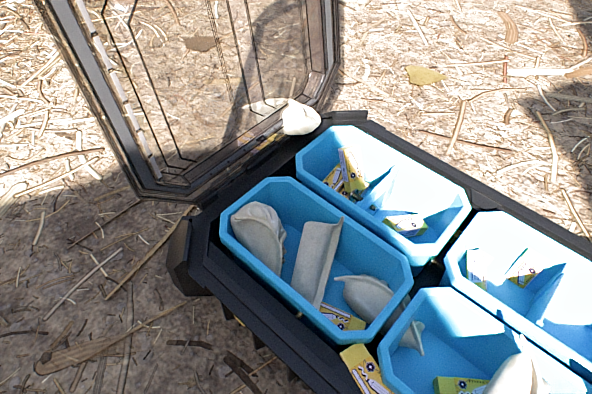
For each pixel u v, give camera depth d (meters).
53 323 0.336
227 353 0.323
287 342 0.267
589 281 0.302
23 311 0.342
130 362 0.317
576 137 0.500
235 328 0.336
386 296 0.316
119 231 0.396
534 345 0.258
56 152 0.464
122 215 0.408
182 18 0.671
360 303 0.316
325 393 0.251
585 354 0.312
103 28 0.645
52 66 0.574
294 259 0.362
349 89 0.554
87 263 0.372
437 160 0.381
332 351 0.267
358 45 0.628
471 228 0.315
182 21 0.665
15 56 0.588
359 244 0.323
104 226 0.399
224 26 0.657
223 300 0.289
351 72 0.580
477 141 0.491
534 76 0.584
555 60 0.613
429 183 0.358
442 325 0.305
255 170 0.370
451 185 0.344
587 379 0.262
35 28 0.640
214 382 0.309
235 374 0.313
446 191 0.350
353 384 0.252
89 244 0.385
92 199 0.421
